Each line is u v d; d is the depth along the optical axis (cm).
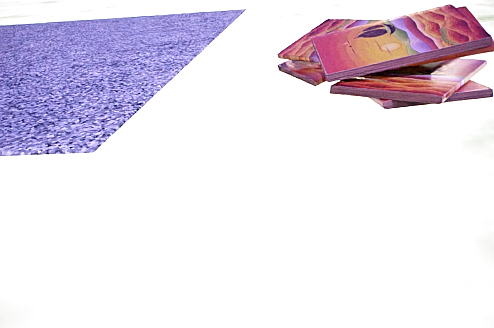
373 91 55.6
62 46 124.8
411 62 58.0
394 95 54.3
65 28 167.5
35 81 84.8
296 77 72.0
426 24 63.6
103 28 158.4
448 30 60.7
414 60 57.9
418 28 63.2
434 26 62.5
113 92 72.6
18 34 160.3
